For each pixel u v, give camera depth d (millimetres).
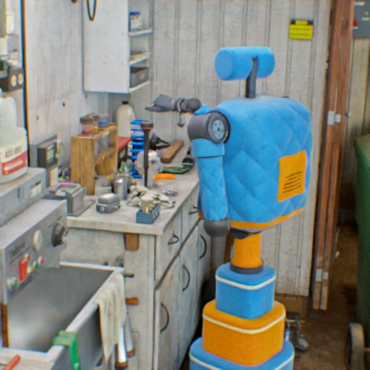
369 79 5601
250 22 3886
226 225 2524
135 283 2856
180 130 4104
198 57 3981
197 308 3800
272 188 2537
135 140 3599
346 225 5903
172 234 3032
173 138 4118
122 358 2754
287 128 2560
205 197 2507
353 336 3526
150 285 2846
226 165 2551
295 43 3867
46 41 3189
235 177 2538
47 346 2688
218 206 2506
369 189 3436
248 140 2480
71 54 3500
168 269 3066
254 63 2630
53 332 2669
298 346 3804
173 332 3215
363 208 3623
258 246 2777
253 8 3866
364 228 3579
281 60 3903
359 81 5619
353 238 5602
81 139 3018
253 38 3903
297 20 3818
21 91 2977
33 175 2473
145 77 3929
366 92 5631
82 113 3721
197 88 4023
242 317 2770
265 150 2489
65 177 3227
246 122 2492
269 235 4152
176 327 3274
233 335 2760
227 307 2802
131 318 2897
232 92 3995
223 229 2520
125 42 3599
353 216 5882
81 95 3686
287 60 3893
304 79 3903
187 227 3349
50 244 2415
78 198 2844
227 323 2766
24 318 2678
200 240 3728
